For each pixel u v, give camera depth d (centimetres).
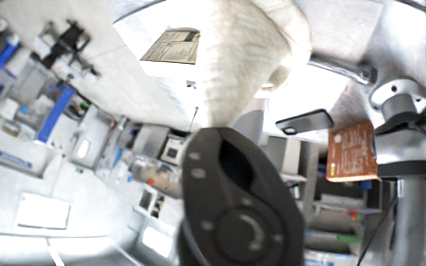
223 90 14.8
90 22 113.9
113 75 210.9
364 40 12.9
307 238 231.5
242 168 10.8
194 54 19.4
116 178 423.8
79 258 366.4
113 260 502.4
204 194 7.3
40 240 243.6
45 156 292.8
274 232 5.9
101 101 358.0
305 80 24.3
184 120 295.0
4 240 136.0
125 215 618.5
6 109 172.6
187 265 5.3
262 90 21.5
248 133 21.8
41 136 250.8
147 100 261.8
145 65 21.2
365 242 169.9
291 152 168.0
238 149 10.9
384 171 14.5
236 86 14.4
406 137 11.8
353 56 15.8
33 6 83.9
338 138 32.5
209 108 15.7
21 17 97.1
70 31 113.5
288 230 5.9
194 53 19.5
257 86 15.4
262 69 14.9
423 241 5.7
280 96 30.9
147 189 343.2
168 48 20.8
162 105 262.1
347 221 216.8
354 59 16.1
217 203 7.0
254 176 8.9
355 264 167.8
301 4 13.4
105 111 443.6
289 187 207.8
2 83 156.3
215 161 9.3
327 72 20.7
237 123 23.3
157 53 20.8
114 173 435.0
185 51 19.9
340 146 31.1
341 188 251.1
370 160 22.1
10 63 150.2
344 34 13.9
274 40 15.0
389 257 106.3
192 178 8.0
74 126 361.9
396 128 14.2
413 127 11.2
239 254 5.0
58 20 110.3
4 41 131.6
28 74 216.2
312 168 148.0
